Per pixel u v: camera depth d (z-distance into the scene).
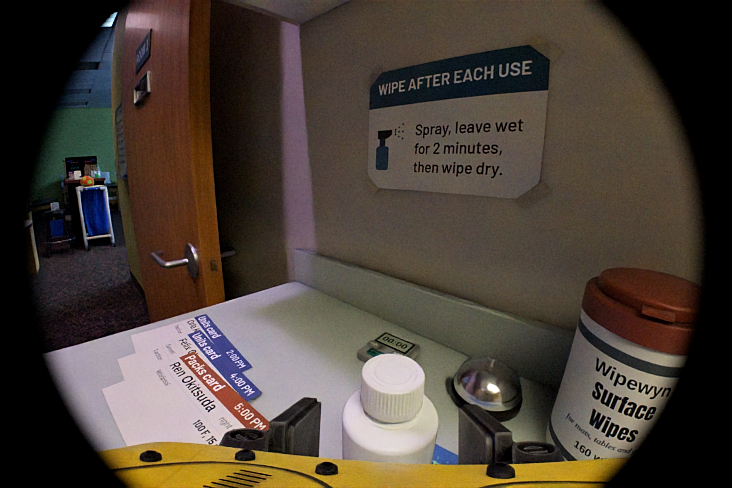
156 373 0.362
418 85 0.434
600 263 0.321
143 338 0.440
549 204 0.349
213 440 0.272
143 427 0.275
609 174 0.300
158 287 1.038
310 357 0.422
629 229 0.295
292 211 0.712
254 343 0.450
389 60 0.463
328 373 0.389
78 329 1.960
